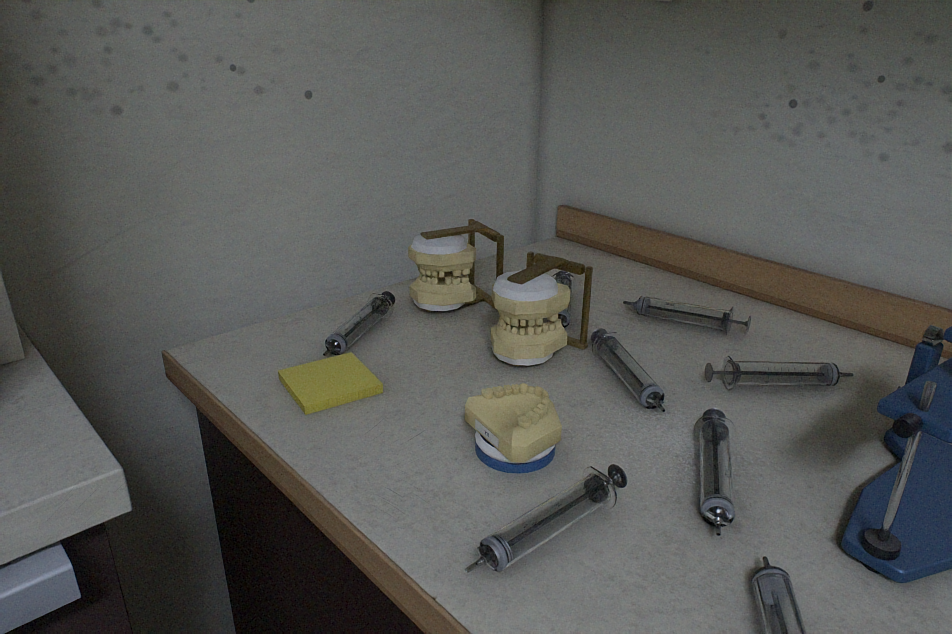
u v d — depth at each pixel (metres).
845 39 0.745
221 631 0.983
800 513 0.513
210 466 0.799
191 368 0.702
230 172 0.789
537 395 0.579
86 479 0.379
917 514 0.492
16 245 0.671
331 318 0.816
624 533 0.491
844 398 0.664
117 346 0.765
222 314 0.836
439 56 0.931
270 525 0.696
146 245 0.752
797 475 0.554
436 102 0.951
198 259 0.795
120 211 0.724
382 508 0.512
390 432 0.602
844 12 0.739
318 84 0.828
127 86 0.693
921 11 0.689
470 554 0.471
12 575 0.363
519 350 0.689
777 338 0.782
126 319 0.762
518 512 0.510
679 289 0.913
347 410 0.634
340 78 0.844
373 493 0.528
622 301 0.873
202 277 0.805
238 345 0.750
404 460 0.566
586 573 0.456
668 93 0.916
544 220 1.142
